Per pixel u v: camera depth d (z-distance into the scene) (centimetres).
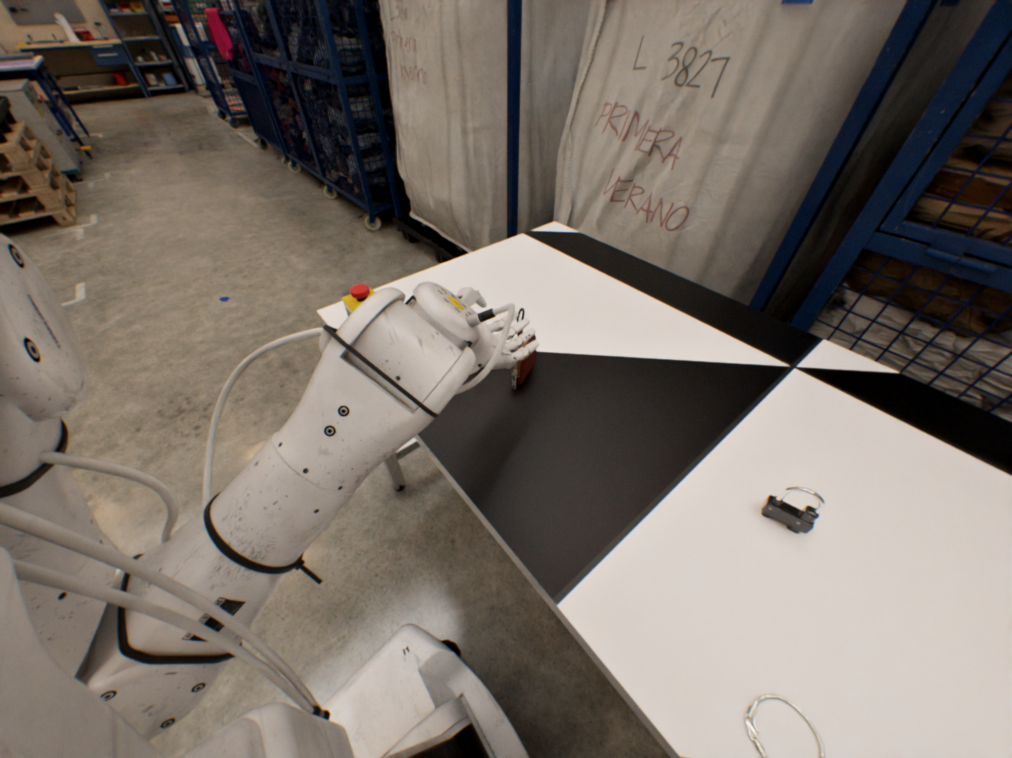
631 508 54.1
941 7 83.4
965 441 61.4
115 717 12.9
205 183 399.1
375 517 136.6
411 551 127.9
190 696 28.6
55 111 473.7
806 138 100.2
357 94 248.9
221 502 28.3
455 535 131.6
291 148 417.4
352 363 29.3
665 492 55.8
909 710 38.4
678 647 42.5
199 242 298.7
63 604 21.8
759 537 51.0
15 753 9.2
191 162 454.3
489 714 74.1
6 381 15.9
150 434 164.6
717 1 98.1
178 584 21.0
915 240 75.8
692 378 72.5
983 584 46.5
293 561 30.4
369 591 119.4
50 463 19.6
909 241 75.9
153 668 25.8
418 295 34.9
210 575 26.6
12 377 16.0
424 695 71.9
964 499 54.4
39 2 684.2
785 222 115.2
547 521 53.0
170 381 187.8
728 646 42.5
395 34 198.2
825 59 89.8
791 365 74.7
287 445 28.3
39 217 340.0
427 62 186.5
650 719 38.2
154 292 247.0
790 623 43.9
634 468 58.8
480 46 166.7
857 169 110.5
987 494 54.9
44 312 19.4
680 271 133.6
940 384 83.3
